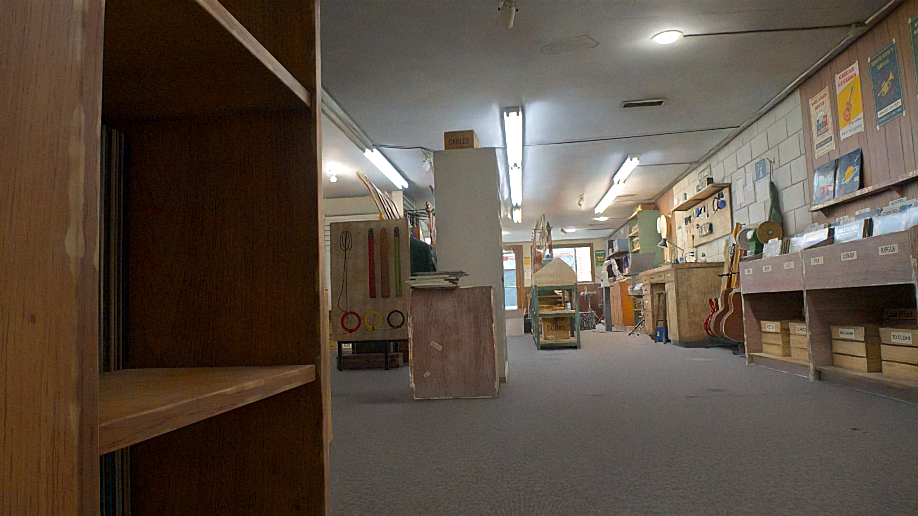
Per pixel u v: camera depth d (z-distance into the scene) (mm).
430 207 8640
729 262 6369
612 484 1700
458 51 3934
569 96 4870
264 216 783
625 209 10929
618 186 8480
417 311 3547
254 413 764
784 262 3810
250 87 705
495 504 1571
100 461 714
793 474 1697
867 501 1435
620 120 5562
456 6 3338
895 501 1421
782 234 5218
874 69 3724
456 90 4644
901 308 3258
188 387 549
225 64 637
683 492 1595
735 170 6297
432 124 5479
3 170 352
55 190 347
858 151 3956
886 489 1513
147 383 594
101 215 747
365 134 5704
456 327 3515
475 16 3464
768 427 2333
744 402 2921
